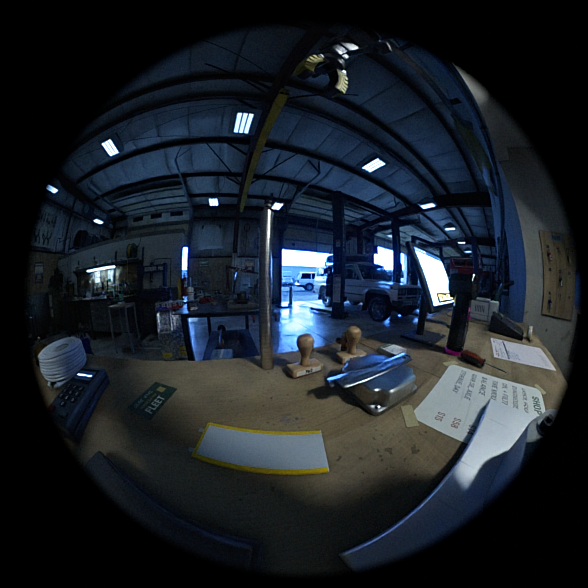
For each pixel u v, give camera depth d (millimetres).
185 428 120
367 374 214
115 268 2040
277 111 814
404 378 190
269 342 288
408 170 3753
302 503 57
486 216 3866
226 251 6897
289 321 4468
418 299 4337
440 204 4516
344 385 192
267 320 282
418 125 1563
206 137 2222
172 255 2784
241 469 87
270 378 265
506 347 207
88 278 1519
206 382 226
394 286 3817
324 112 2063
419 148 2445
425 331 475
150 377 189
